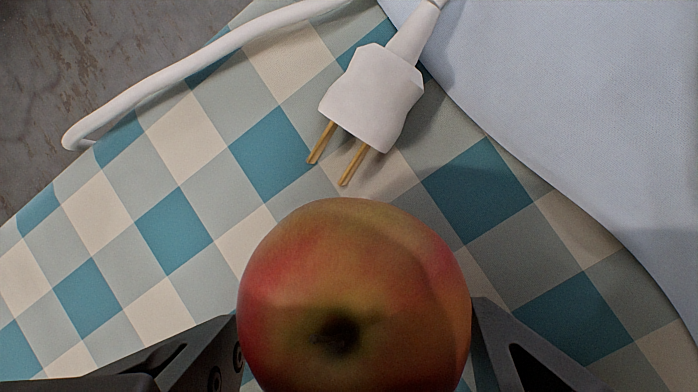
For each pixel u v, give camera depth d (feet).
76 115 4.088
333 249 0.322
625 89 0.425
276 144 0.519
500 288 0.466
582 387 0.309
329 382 0.318
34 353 0.625
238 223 0.537
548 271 0.453
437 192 0.477
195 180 0.548
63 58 4.091
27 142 4.244
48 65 4.136
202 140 0.543
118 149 0.573
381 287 0.313
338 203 0.372
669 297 0.423
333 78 0.498
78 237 0.596
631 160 0.425
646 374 0.436
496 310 0.377
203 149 0.543
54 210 0.604
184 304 0.561
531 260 0.457
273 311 0.321
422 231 0.363
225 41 0.481
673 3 0.412
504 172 0.459
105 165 0.579
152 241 0.568
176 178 0.554
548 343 0.343
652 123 0.420
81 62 4.044
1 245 0.630
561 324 0.453
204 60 0.490
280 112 0.516
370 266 0.317
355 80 0.436
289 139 0.515
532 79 0.443
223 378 0.364
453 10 0.458
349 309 0.320
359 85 0.434
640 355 0.437
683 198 0.416
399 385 0.309
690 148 0.414
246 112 0.526
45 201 0.608
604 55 0.428
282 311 0.319
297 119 0.511
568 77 0.436
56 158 4.170
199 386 0.317
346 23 0.491
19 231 0.621
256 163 0.527
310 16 0.458
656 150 0.420
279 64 0.513
